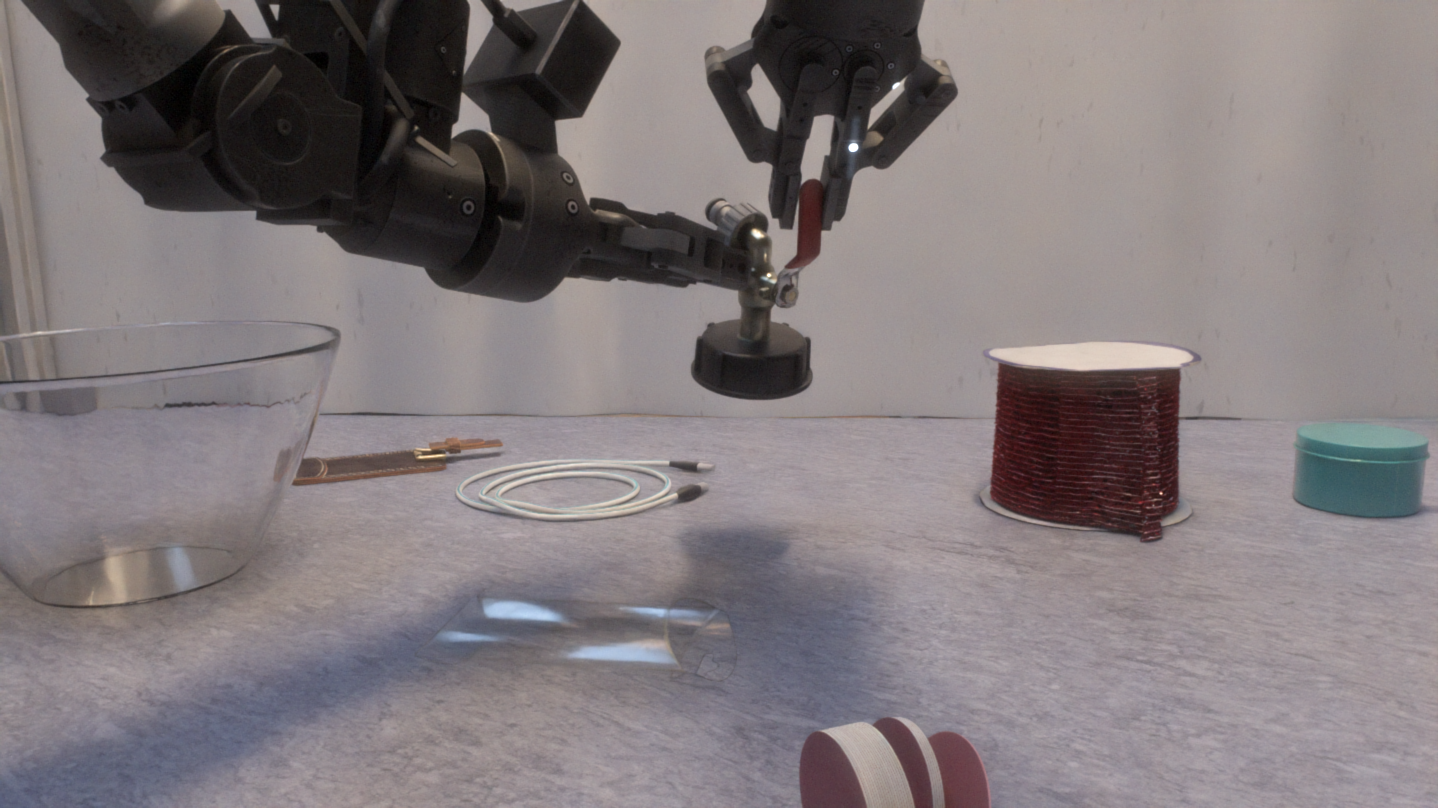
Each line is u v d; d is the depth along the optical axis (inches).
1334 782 16.12
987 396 41.55
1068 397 27.91
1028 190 40.22
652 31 41.13
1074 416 27.93
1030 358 29.34
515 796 16.27
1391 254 39.08
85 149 45.08
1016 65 39.39
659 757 17.30
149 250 45.81
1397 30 37.71
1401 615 22.16
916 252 41.27
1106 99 39.38
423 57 18.39
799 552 26.87
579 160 42.35
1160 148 39.28
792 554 26.73
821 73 21.45
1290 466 33.74
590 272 21.79
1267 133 38.72
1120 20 38.80
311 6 17.31
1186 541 26.99
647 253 22.84
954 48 39.67
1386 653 20.42
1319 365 39.69
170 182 15.98
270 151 15.76
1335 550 26.09
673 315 42.93
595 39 20.51
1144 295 40.26
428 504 31.84
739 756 17.27
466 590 24.82
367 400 45.68
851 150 23.05
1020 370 28.98
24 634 22.89
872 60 21.64
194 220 45.22
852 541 27.60
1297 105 38.22
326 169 16.59
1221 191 39.55
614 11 41.38
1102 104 39.45
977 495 31.41
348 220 17.58
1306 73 37.97
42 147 45.08
